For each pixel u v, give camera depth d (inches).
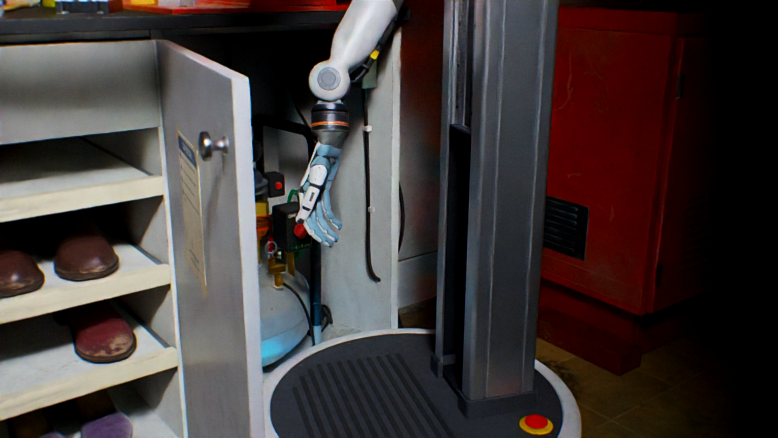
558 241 78.22
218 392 39.11
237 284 31.91
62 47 41.25
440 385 50.62
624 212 71.27
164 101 44.17
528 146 42.93
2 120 40.32
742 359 76.87
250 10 47.24
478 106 41.82
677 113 66.48
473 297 44.85
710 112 69.67
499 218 43.70
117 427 52.19
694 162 70.04
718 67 68.70
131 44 43.42
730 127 72.43
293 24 49.29
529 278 45.46
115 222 56.19
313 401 48.51
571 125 74.36
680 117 66.91
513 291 45.38
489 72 40.98
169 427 54.56
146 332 52.76
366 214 60.94
